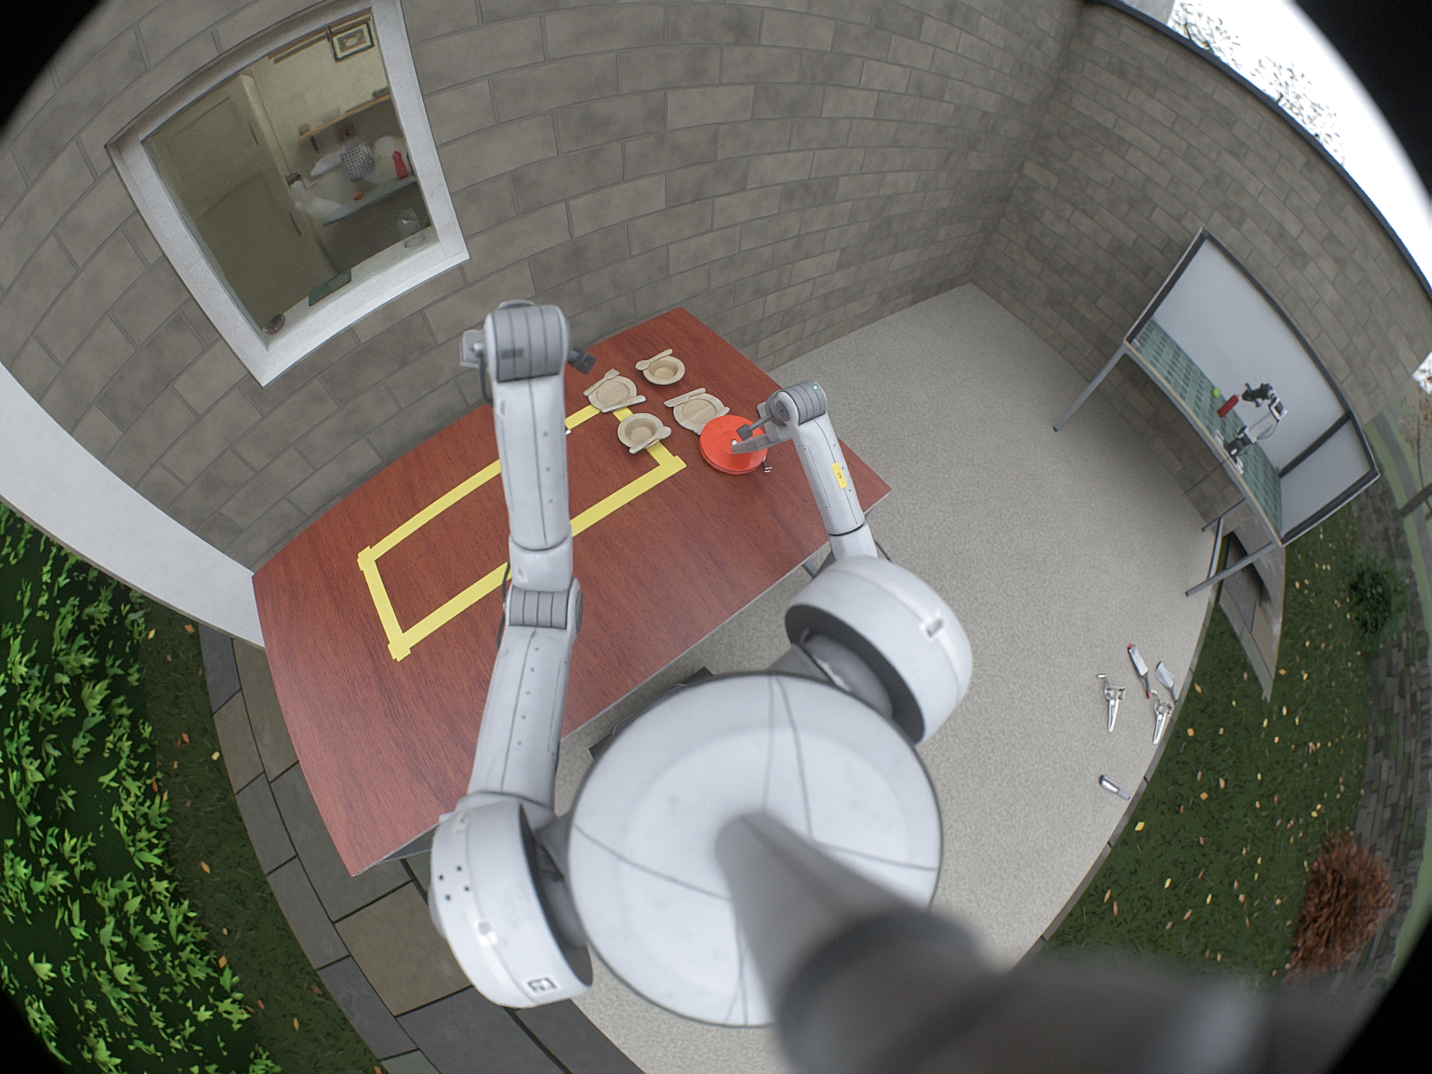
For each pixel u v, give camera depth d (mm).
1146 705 1621
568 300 1285
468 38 474
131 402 494
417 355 1087
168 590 856
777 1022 63
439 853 306
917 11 763
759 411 903
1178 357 1647
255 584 951
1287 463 1271
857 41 861
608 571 1002
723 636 1773
